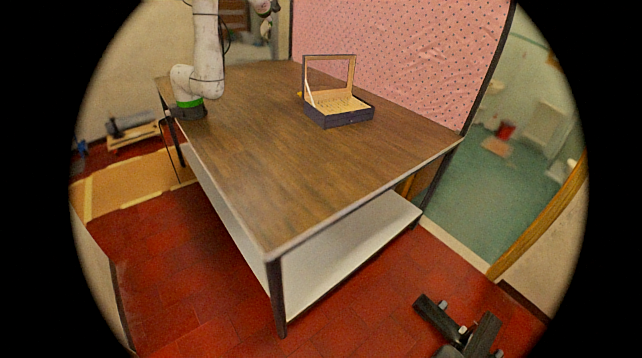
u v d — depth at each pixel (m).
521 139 3.520
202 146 0.930
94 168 1.962
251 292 1.320
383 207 1.659
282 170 0.861
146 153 2.231
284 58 3.301
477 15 0.996
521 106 3.346
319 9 1.754
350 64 1.296
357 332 1.212
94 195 1.702
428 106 1.400
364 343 1.170
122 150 2.230
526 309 1.351
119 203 1.684
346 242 1.390
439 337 1.215
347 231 1.456
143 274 1.293
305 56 1.102
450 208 2.075
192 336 1.088
